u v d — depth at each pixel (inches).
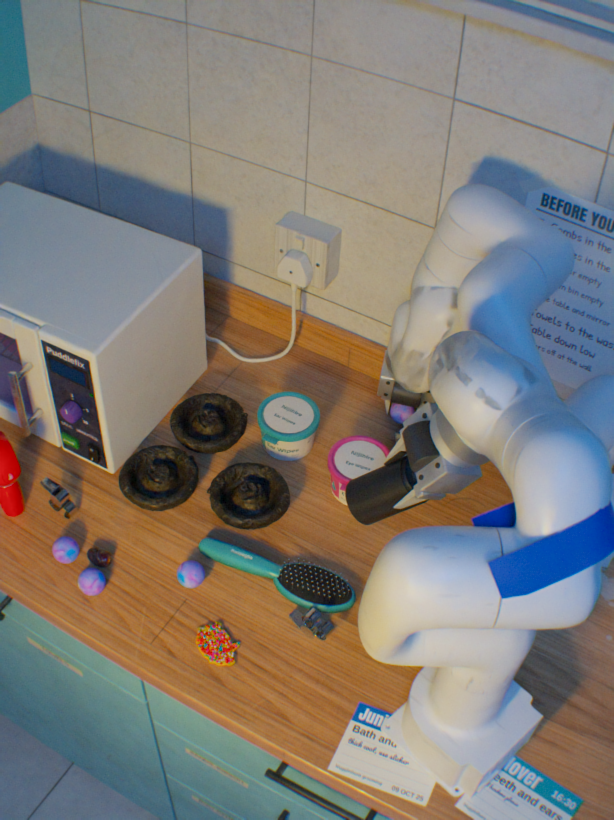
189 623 46.90
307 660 45.70
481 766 38.90
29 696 65.95
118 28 52.09
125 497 52.12
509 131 43.78
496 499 52.79
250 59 48.95
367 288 55.39
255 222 56.70
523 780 41.38
